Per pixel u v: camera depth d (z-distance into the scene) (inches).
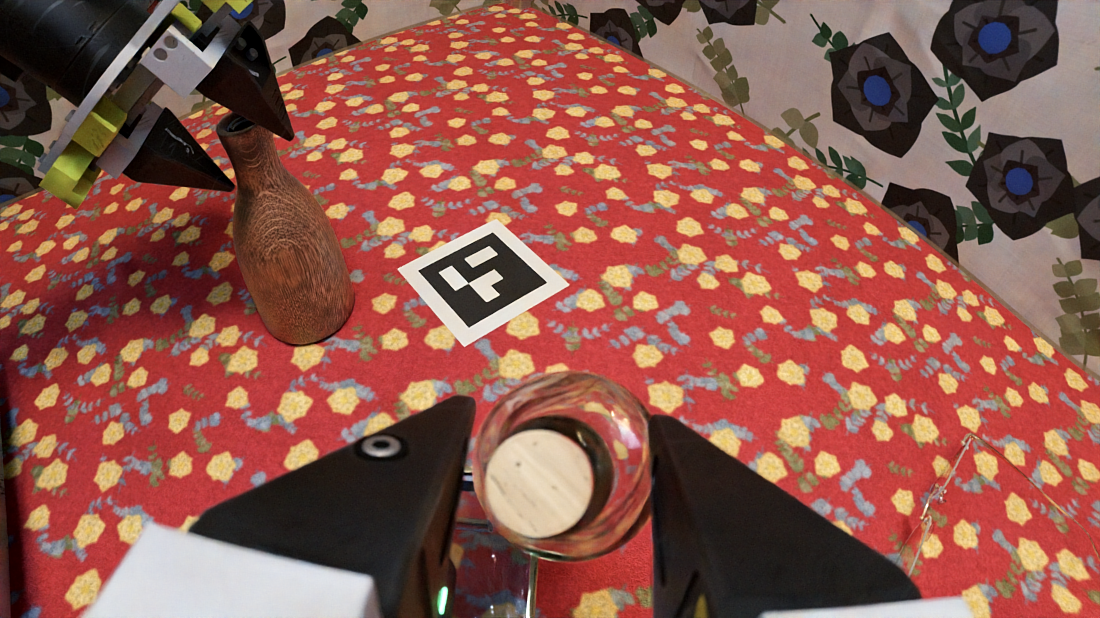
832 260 16.79
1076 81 11.47
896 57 15.24
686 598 2.71
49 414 12.36
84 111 7.67
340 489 2.75
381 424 12.93
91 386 13.03
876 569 2.35
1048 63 11.73
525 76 23.12
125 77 8.08
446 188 18.25
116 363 13.56
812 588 2.23
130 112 8.85
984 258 15.89
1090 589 10.20
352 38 24.82
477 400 13.43
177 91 8.21
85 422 12.32
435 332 14.63
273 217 11.57
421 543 2.49
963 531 11.21
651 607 10.52
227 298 15.16
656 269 16.23
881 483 12.14
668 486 3.38
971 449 12.61
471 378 13.81
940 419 13.22
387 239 16.72
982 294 16.22
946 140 15.24
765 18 18.45
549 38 25.70
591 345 14.52
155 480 11.56
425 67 23.63
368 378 13.70
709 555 2.50
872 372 14.16
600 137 20.31
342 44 24.69
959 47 13.36
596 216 17.56
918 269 16.77
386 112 21.22
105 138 8.21
